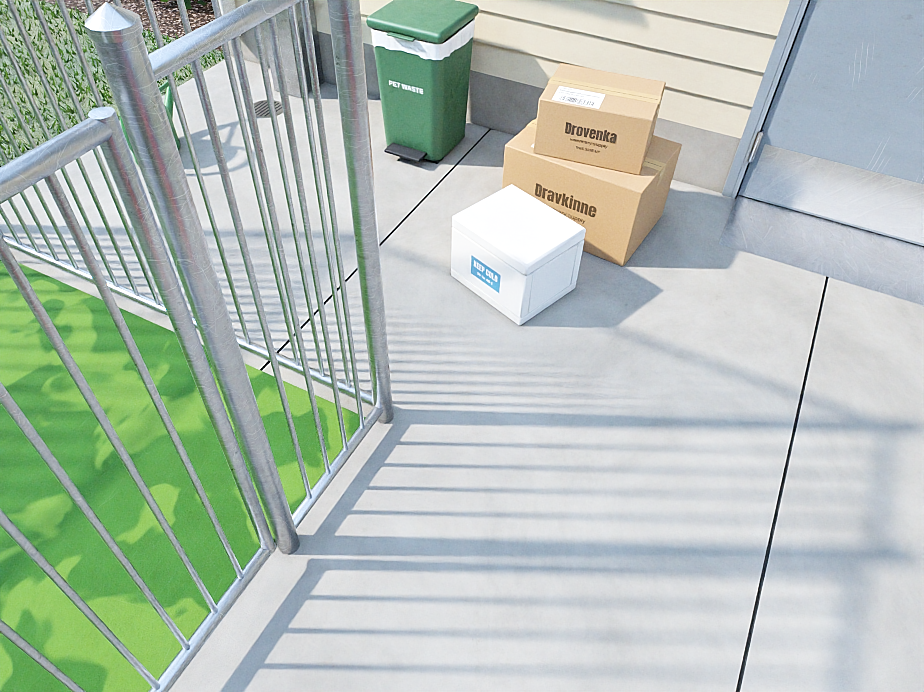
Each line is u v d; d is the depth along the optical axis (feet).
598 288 6.974
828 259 7.353
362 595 4.753
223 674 4.383
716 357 6.356
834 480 5.471
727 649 4.556
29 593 4.674
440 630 4.601
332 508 5.207
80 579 4.748
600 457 5.574
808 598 4.805
